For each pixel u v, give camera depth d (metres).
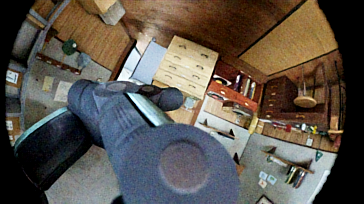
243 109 1.270
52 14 0.307
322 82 0.433
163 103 0.075
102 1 0.610
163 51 1.625
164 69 1.254
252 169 1.225
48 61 0.529
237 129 1.690
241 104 1.246
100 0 0.578
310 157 0.399
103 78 1.573
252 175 1.152
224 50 1.189
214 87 1.261
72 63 0.873
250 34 0.757
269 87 1.167
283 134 0.973
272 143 1.107
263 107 1.186
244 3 0.501
